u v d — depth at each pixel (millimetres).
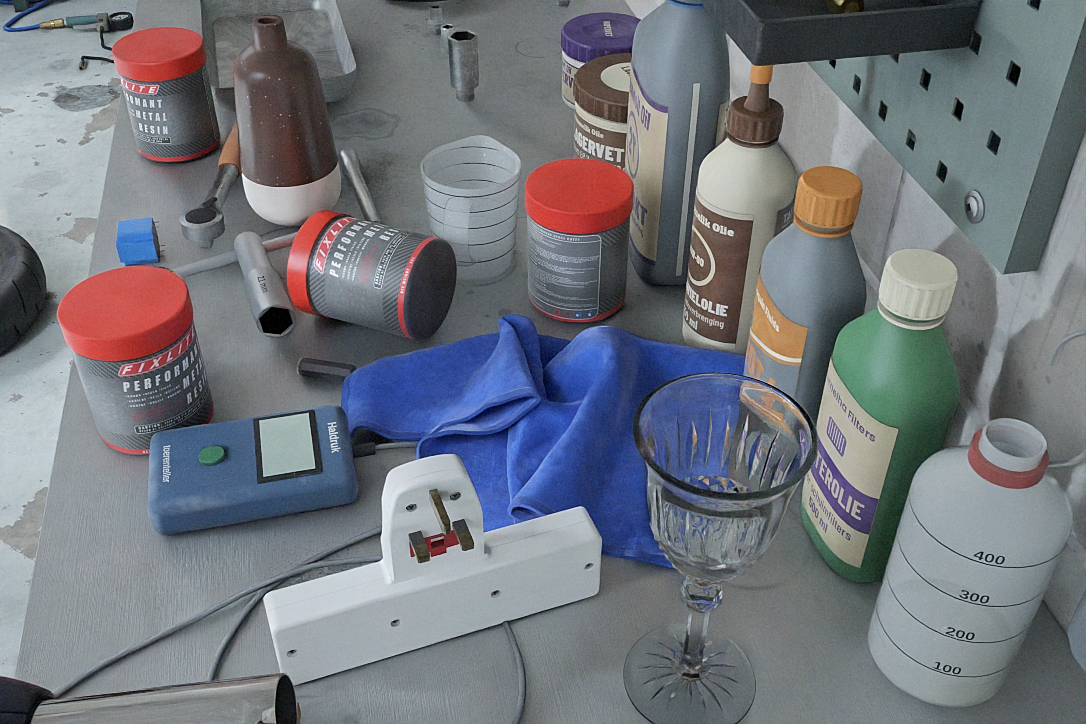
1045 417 600
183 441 680
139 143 992
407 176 981
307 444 677
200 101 976
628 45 1030
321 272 768
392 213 934
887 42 575
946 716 565
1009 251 577
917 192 702
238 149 971
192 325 692
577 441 676
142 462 704
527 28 1231
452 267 797
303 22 1207
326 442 680
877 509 590
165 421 695
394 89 1114
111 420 690
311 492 657
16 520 1878
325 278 767
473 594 583
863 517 596
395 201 949
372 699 571
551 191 774
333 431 687
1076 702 571
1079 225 553
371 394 734
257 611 614
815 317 612
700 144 776
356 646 574
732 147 700
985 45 575
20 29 3438
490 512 666
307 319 820
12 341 2218
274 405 746
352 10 1269
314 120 857
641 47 784
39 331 2278
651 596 623
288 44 838
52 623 608
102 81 3174
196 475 657
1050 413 595
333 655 572
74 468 700
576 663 589
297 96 838
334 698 572
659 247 829
